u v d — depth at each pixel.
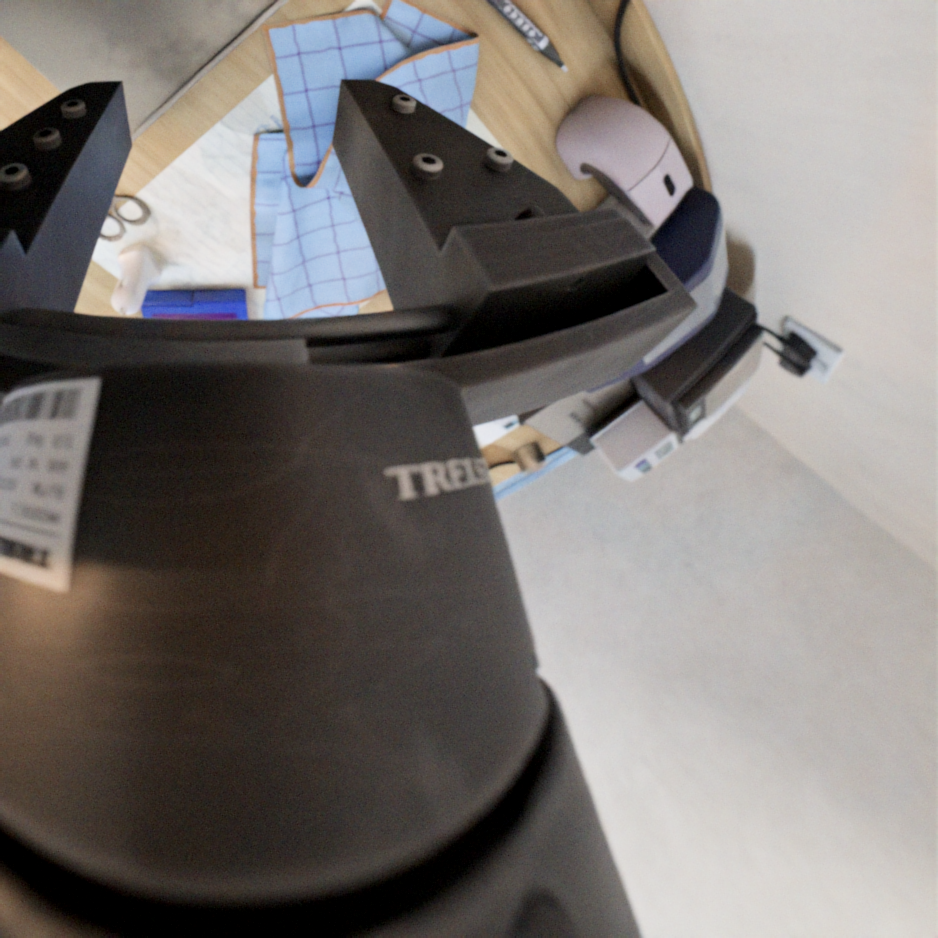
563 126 0.281
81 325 0.052
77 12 0.242
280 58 0.277
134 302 0.252
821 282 0.127
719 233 0.180
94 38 0.245
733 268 0.278
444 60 0.261
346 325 0.052
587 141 0.249
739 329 0.178
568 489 0.546
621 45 0.263
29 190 0.072
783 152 0.154
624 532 0.322
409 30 0.273
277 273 0.298
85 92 0.113
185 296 0.306
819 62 0.097
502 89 0.282
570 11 0.268
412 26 0.272
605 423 0.313
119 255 0.297
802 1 0.094
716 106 0.218
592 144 0.244
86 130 0.093
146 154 0.293
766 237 0.202
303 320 0.053
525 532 0.508
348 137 0.112
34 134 0.086
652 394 0.227
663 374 0.220
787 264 0.174
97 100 0.108
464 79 0.264
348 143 0.112
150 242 0.307
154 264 0.301
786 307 0.182
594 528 0.387
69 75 0.249
